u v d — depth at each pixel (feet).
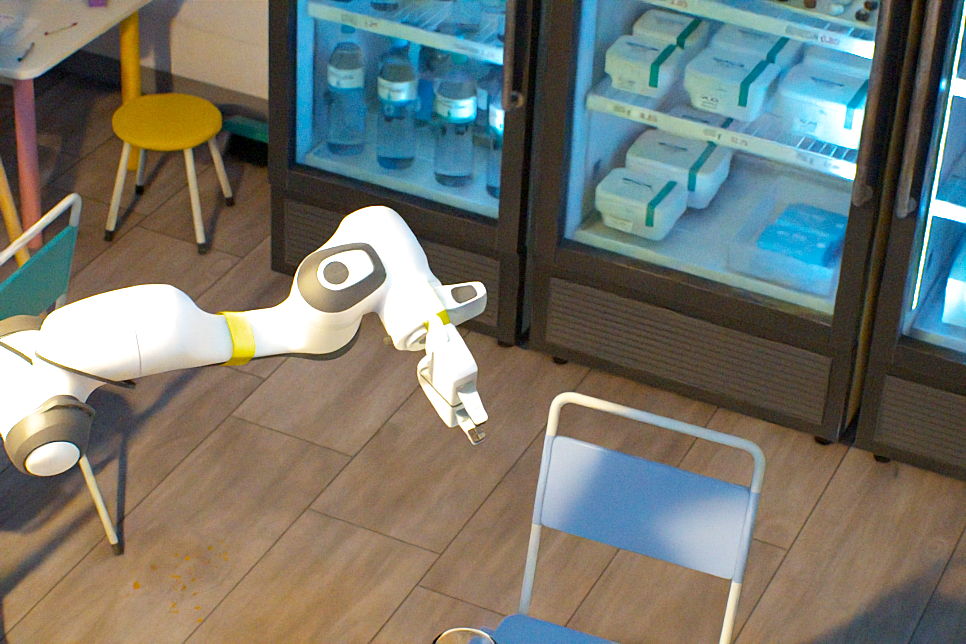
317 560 14.259
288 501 14.760
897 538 14.735
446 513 14.738
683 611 14.010
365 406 15.717
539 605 13.995
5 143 18.673
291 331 9.313
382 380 15.997
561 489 11.318
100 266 17.101
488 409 15.761
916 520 14.909
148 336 8.766
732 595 11.137
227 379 15.910
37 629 13.546
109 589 13.905
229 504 14.699
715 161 16.042
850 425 15.809
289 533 14.476
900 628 13.958
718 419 15.794
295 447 15.268
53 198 17.937
